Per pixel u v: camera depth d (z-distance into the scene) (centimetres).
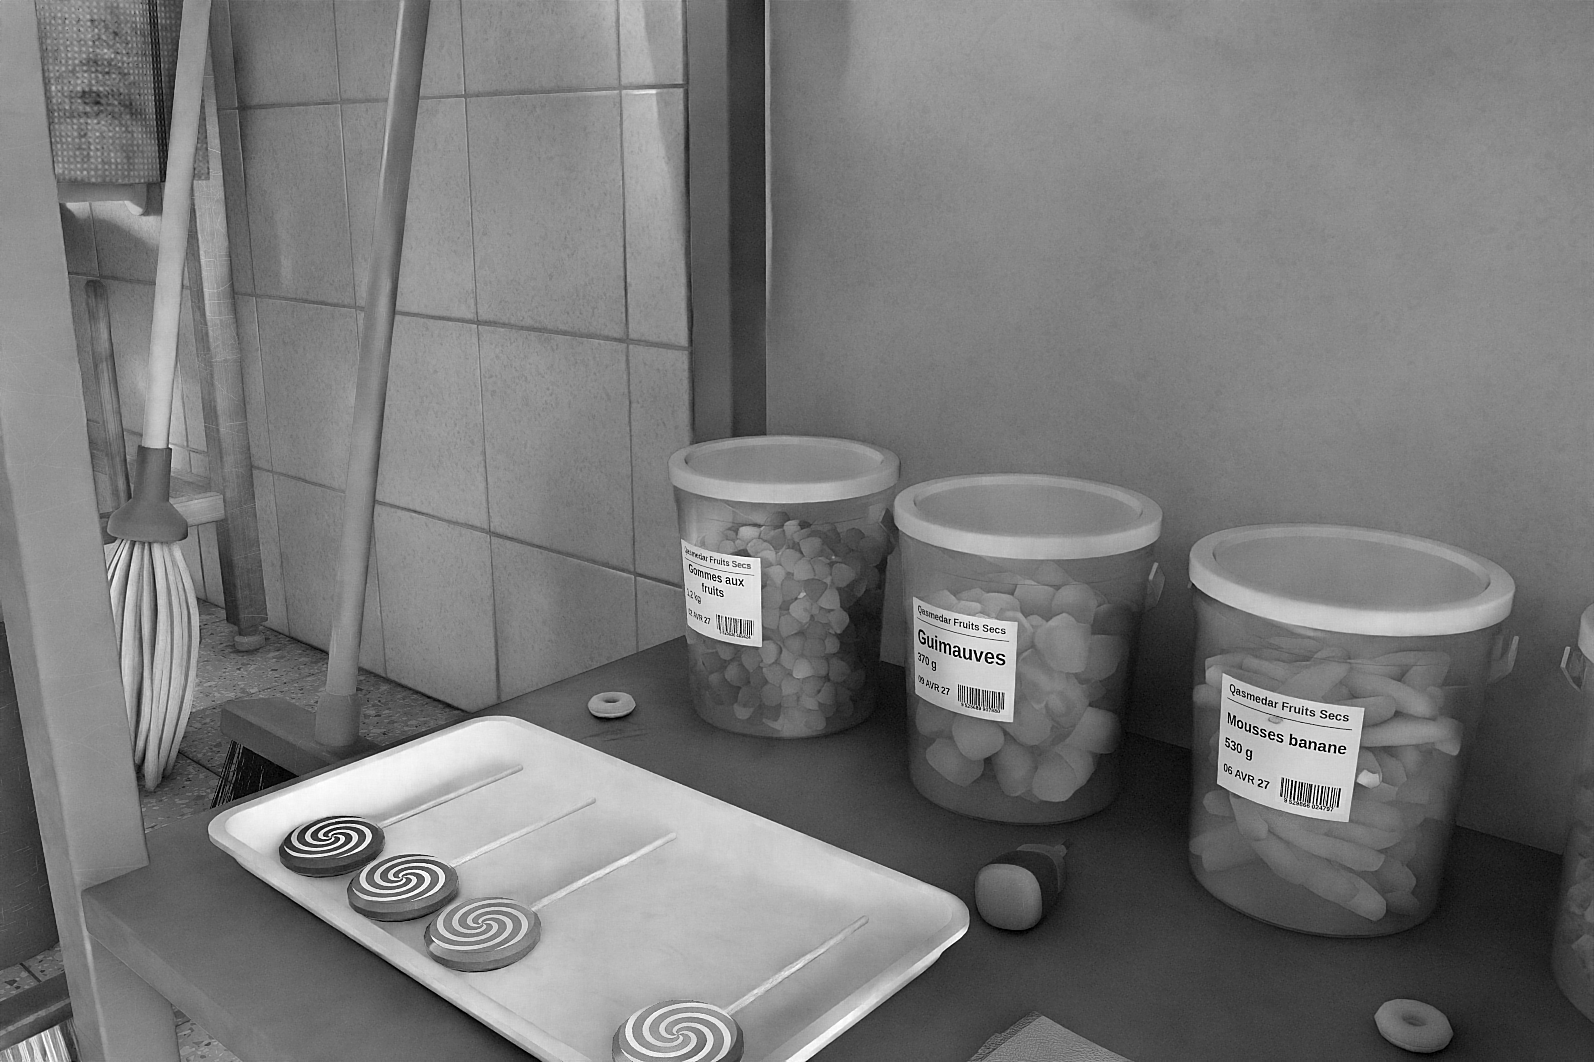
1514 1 67.3
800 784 80.6
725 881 69.4
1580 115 66.5
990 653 72.5
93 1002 70.0
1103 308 85.8
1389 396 75.5
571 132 112.9
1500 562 73.4
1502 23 67.9
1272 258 78.2
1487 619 59.7
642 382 113.5
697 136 96.5
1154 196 82.0
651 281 110.4
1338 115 74.1
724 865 71.0
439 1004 59.4
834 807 77.7
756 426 102.2
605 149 110.7
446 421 132.5
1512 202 69.4
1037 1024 57.0
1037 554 69.9
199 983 60.7
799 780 81.1
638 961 62.4
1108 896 68.3
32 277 61.5
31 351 62.0
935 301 93.8
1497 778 75.8
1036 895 63.8
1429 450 74.7
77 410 64.1
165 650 122.4
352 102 132.3
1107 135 83.1
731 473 85.4
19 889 94.7
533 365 122.2
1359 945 63.8
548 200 116.5
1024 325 89.7
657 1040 54.9
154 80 130.9
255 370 154.7
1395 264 73.8
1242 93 77.3
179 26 132.1
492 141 119.7
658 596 117.7
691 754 84.5
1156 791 79.6
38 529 63.7
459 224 125.0
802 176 99.0
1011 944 64.2
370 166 132.3
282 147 141.8
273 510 158.5
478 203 122.6
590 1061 51.9
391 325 104.0
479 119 120.2
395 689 147.2
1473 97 69.5
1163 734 89.2
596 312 115.4
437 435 134.0
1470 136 70.0
